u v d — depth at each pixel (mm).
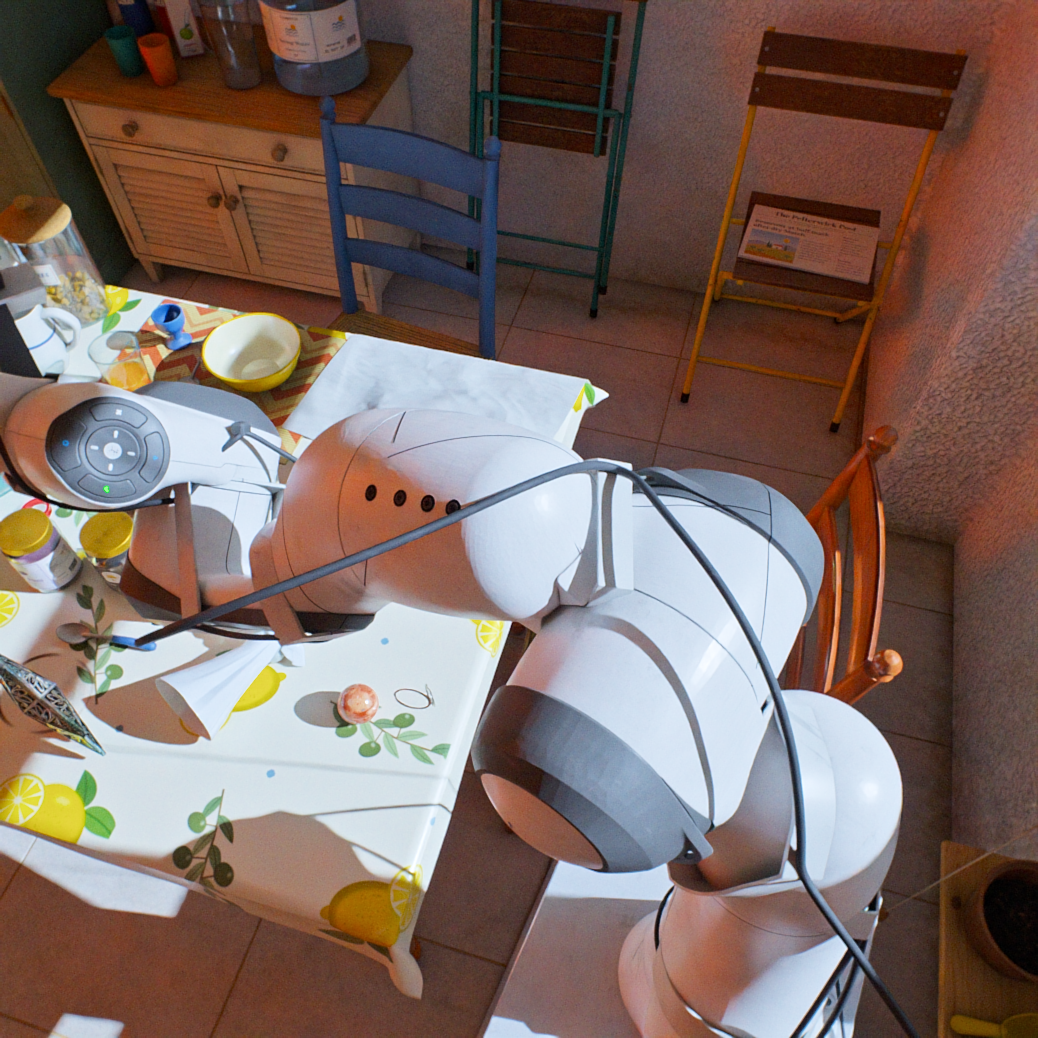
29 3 2165
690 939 561
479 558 389
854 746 414
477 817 1762
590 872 985
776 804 405
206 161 2240
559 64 2120
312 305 2635
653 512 427
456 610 423
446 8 2168
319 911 950
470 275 1732
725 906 481
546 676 390
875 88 1910
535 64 2135
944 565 2083
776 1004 542
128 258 2722
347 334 1462
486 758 387
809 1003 549
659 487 439
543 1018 904
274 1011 1571
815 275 1990
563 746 364
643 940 873
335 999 1581
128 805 1019
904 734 1848
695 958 560
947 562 2088
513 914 1657
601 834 364
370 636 1139
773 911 446
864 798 402
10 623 1158
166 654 1129
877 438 1134
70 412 542
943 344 1752
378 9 2219
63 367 1405
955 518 2041
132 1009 1576
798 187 2287
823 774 402
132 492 560
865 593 1068
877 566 1048
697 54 2089
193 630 592
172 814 1012
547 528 392
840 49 1892
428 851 1004
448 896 1677
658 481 442
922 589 2047
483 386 1387
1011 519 1809
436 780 1030
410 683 1101
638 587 401
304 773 1037
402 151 1613
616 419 2360
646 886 976
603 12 2011
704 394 2407
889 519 2108
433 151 1582
